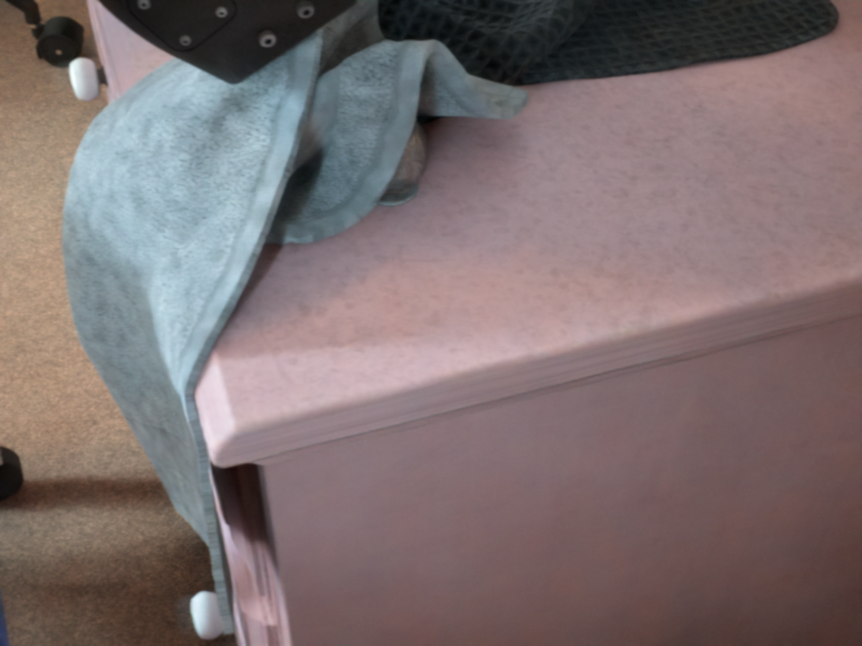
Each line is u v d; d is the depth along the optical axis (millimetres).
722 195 543
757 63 612
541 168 555
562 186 546
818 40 626
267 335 484
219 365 473
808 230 528
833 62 613
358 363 474
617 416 556
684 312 494
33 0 1868
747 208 538
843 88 598
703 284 505
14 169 1756
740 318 501
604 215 534
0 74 1911
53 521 1350
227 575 529
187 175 495
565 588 654
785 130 575
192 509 606
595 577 656
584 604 674
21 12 2029
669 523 640
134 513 1358
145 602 1283
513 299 498
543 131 573
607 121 579
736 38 620
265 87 486
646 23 631
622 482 597
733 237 525
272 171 481
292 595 576
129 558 1319
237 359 475
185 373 478
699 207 538
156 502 1369
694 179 551
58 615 1271
